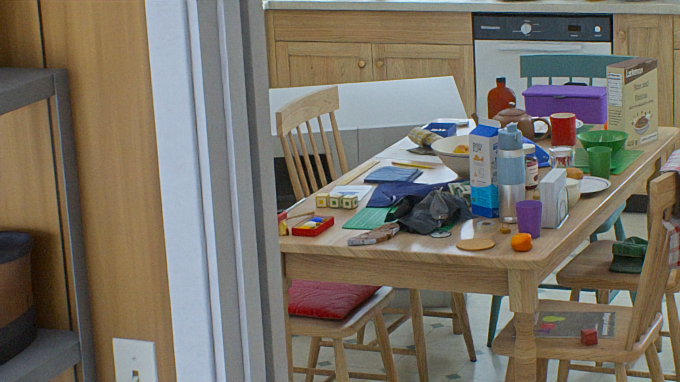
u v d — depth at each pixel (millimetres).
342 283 5218
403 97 6268
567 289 6098
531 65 6212
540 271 4650
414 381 5765
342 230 4807
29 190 2493
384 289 5258
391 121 6116
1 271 2410
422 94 6284
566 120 5547
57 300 2522
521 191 4763
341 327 4949
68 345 2468
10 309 2416
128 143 2406
